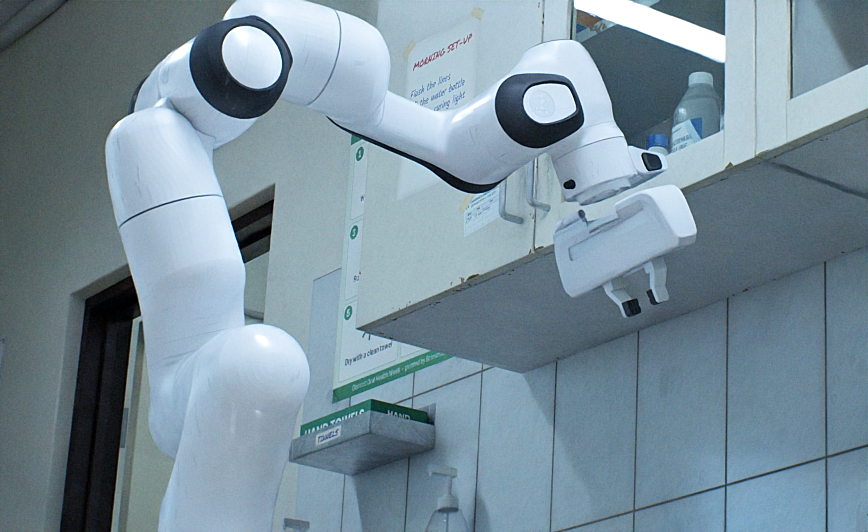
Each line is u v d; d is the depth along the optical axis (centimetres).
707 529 323.2
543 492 357.0
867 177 290.5
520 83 264.7
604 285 272.4
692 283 328.5
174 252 232.1
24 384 534.3
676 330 341.2
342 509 403.7
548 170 322.8
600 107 270.8
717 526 321.7
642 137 359.6
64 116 557.7
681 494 329.9
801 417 313.7
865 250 312.4
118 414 521.4
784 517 311.0
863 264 312.0
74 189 540.7
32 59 585.5
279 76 239.8
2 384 545.1
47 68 575.3
